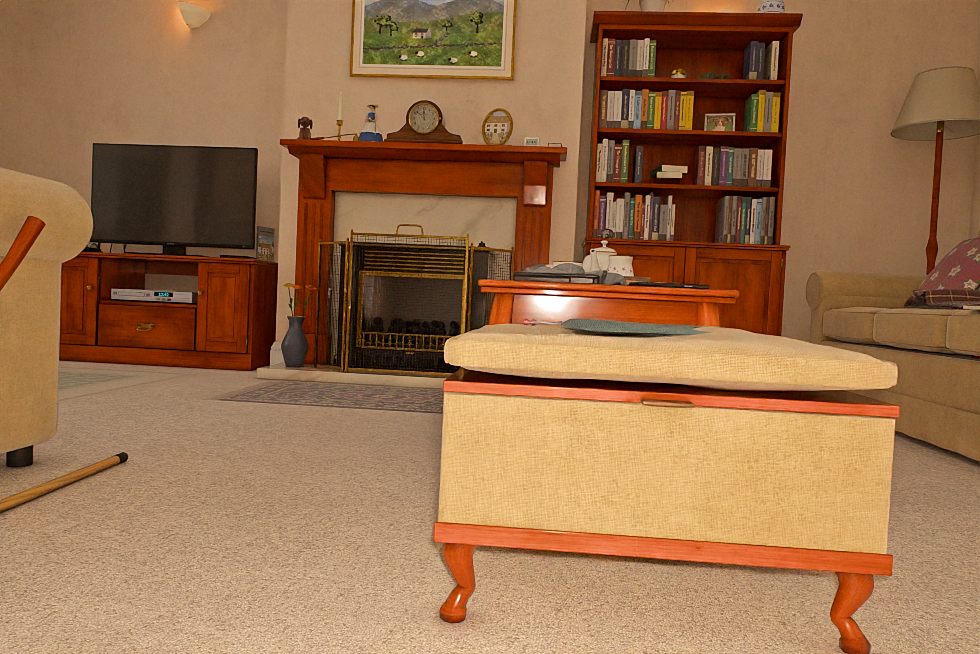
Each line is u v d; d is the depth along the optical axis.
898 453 2.198
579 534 0.876
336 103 3.638
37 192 1.453
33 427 1.540
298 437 2.016
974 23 3.713
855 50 3.765
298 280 3.596
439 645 0.845
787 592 1.056
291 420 2.277
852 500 0.850
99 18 4.099
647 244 3.513
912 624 0.965
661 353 0.861
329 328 3.648
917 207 3.765
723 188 3.568
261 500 1.395
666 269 3.520
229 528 1.223
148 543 1.134
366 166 3.549
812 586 1.084
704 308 1.456
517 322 1.499
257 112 4.041
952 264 2.962
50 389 1.587
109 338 3.656
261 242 3.886
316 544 1.165
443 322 3.541
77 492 1.391
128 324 3.645
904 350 2.559
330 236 3.589
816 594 1.053
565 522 0.879
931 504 1.603
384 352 3.404
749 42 3.674
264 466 1.665
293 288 3.687
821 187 3.802
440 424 2.331
